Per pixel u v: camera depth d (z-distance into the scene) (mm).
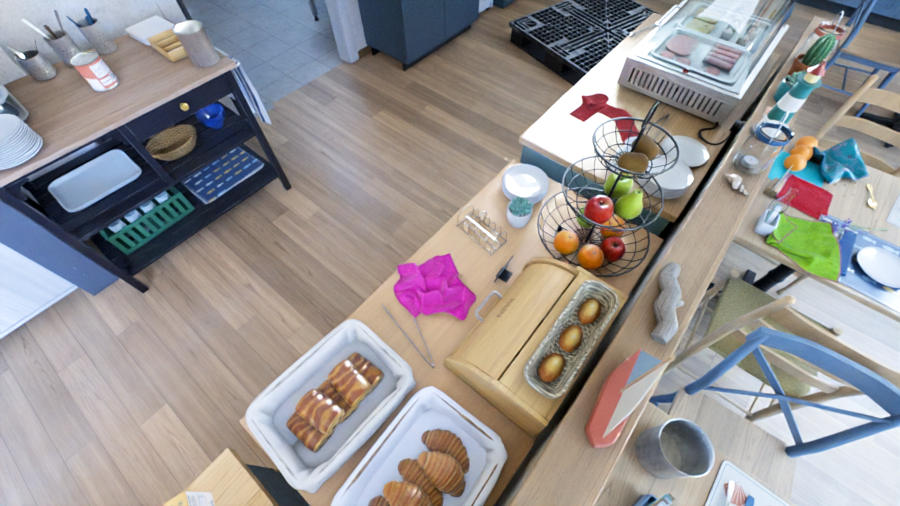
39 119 1555
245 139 2066
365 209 2399
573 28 3294
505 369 873
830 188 1499
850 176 1505
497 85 3095
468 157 2648
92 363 1876
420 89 3068
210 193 2259
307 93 3043
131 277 1978
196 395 1793
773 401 1510
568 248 1139
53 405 1770
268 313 2018
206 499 804
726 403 1769
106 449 1671
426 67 3234
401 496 794
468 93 3039
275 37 3496
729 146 1448
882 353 1895
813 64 1283
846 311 2017
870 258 1310
